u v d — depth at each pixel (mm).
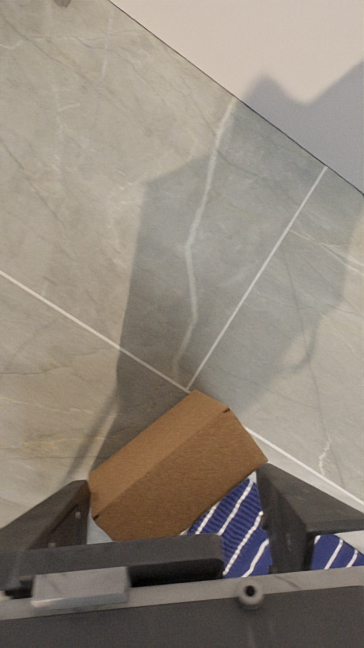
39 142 281
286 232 307
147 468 225
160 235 293
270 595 133
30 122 280
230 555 297
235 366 301
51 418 281
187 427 239
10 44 278
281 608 131
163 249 293
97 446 286
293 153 308
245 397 302
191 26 267
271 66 260
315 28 222
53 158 282
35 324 280
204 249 298
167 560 137
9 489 277
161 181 293
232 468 227
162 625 129
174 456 223
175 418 267
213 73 293
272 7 225
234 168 301
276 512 196
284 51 245
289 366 307
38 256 280
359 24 207
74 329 284
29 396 279
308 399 309
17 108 279
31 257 280
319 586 135
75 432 284
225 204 300
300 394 308
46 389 281
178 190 295
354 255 315
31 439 279
